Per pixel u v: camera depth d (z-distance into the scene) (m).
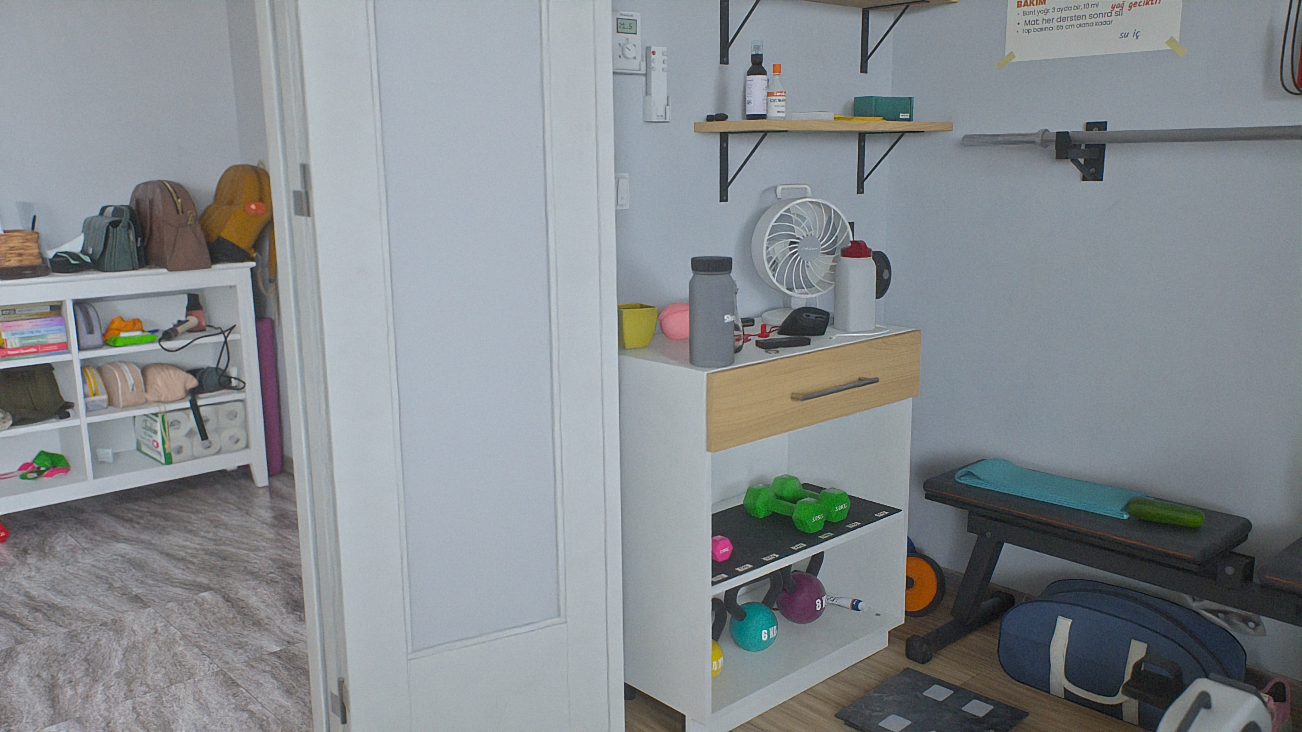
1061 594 2.479
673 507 2.161
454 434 1.993
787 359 2.170
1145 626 2.310
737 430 2.096
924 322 2.984
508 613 2.110
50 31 3.695
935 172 2.893
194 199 4.086
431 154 1.884
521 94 1.945
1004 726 2.275
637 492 2.240
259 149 4.038
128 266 3.636
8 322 3.437
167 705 2.458
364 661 1.965
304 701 2.463
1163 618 2.344
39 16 3.668
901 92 2.936
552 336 2.042
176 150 4.019
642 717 2.372
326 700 2.074
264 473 4.046
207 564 3.294
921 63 2.878
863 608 2.653
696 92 2.462
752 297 2.690
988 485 2.527
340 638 2.016
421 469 1.973
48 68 3.706
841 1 2.690
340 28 1.761
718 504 2.644
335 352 1.845
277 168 1.883
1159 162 2.462
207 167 4.102
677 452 2.129
